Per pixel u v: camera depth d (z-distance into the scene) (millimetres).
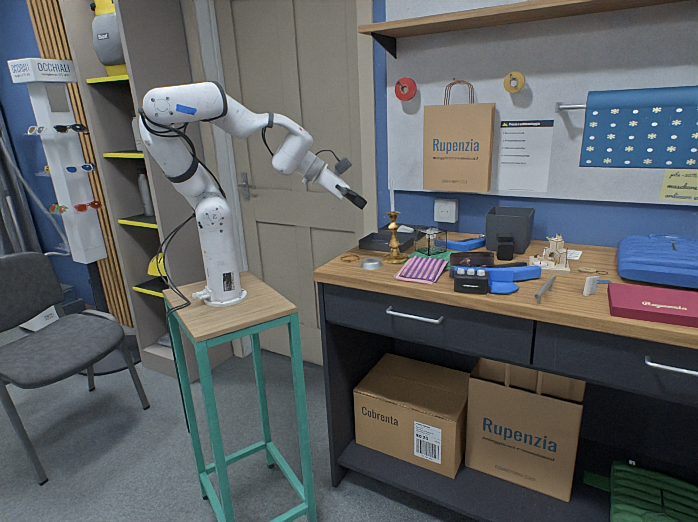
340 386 1665
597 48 1373
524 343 1184
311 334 2508
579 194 1517
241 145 2339
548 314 1110
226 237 1271
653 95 1246
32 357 1849
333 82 1989
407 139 1754
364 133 1842
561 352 1143
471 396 1555
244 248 2544
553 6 1214
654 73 1325
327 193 2168
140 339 2565
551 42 1425
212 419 1226
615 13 1327
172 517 1651
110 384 2479
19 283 2088
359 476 1790
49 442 2062
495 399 1514
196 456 1644
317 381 2415
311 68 2021
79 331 2048
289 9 1972
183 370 1531
